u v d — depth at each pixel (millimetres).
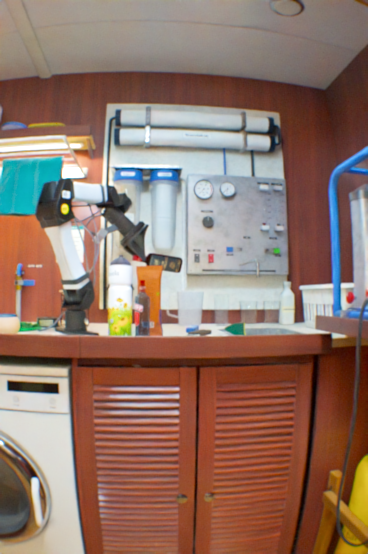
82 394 966
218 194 1527
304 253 1622
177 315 1569
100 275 1536
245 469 991
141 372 980
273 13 1119
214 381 993
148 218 1561
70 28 1221
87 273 1118
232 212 1528
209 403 990
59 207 1007
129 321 1003
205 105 1618
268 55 1430
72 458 977
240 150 1575
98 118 1579
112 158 1560
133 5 1106
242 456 991
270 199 1543
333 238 953
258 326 1437
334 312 945
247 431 1000
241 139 1531
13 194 1348
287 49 1364
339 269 946
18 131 1399
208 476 981
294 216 1626
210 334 1154
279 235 1539
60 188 1018
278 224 1518
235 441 993
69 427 978
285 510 992
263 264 1529
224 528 985
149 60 1510
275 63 1491
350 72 1397
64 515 963
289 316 1493
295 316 1607
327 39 1234
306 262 1621
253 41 1333
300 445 1004
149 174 1538
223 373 996
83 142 1486
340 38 1204
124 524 957
